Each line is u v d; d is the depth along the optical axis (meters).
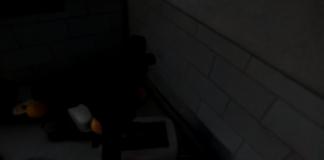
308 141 0.401
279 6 0.365
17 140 0.749
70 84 0.572
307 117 0.386
